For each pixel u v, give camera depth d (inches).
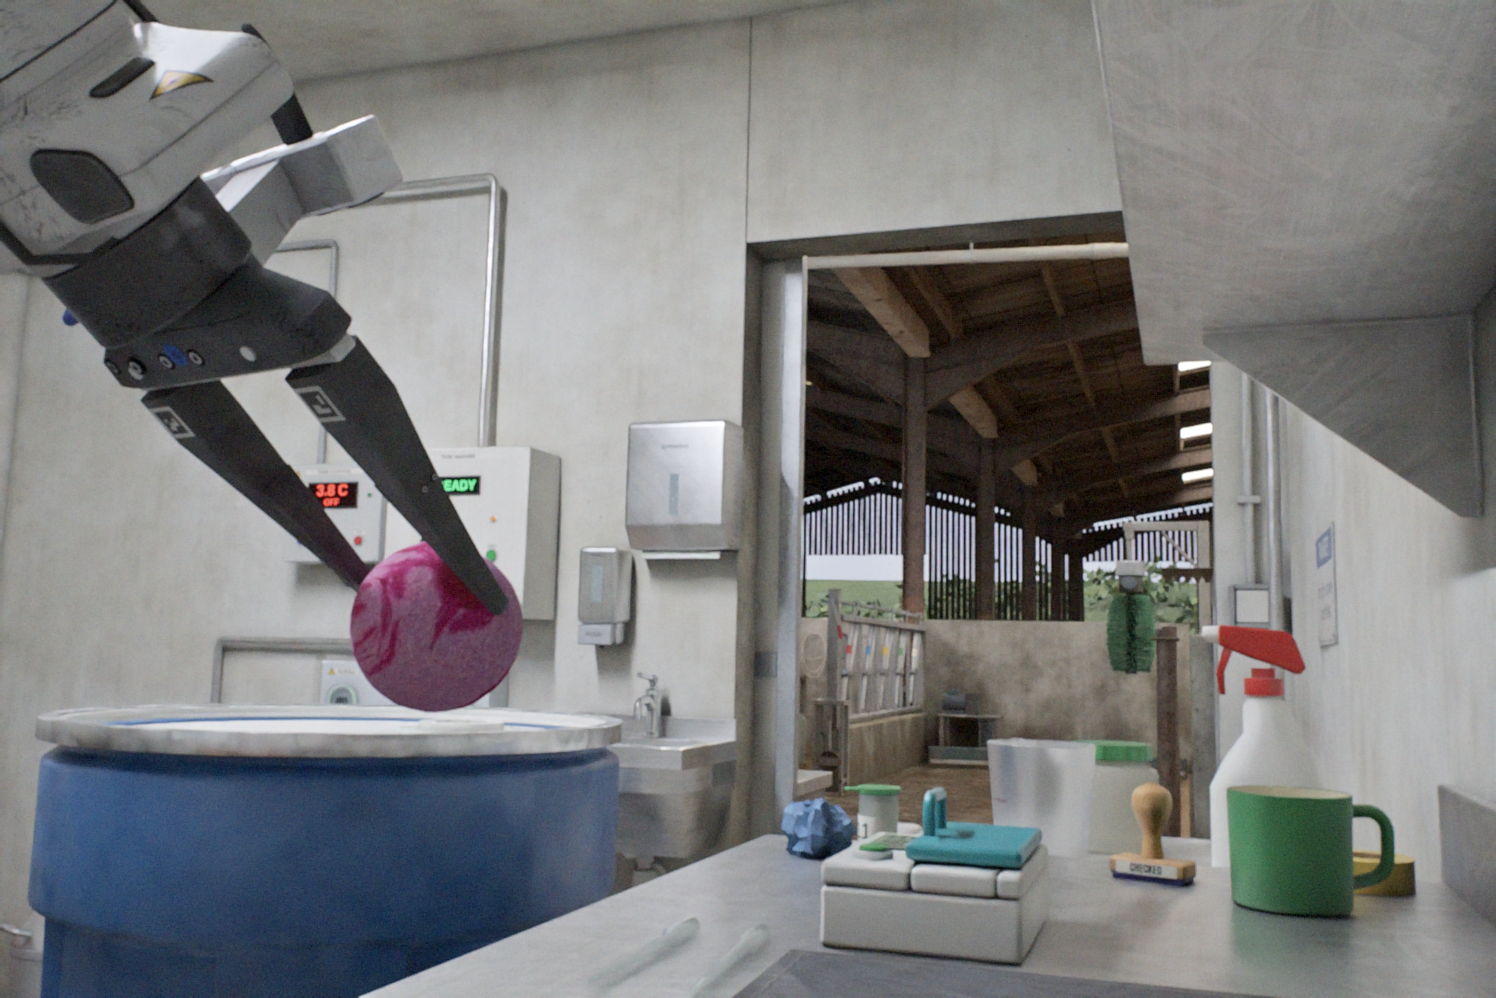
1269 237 31.99
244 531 143.32
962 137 122.13
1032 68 120.77
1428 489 38.31
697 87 132.01
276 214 18.43
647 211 132.05
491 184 135.25
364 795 45.28
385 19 133.50
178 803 44.79
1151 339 42.29
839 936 30.39
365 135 18.17
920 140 123.45
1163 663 209.93
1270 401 98.96
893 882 30.14
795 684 127.67
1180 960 30.02
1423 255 33.08
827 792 403.03
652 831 112.33
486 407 132.31
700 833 115.96
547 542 128.47
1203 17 21.23
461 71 141.77
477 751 47.11
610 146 134.44
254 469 20.13
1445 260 33.44
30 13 14.69
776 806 126.60
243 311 16.59
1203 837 203.37
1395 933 33.71
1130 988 27.15
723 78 131.17
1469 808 37.54
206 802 44.65
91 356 153.87
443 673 19.89
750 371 128.67
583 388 131.83
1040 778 52.84
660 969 27.95
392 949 45.68
